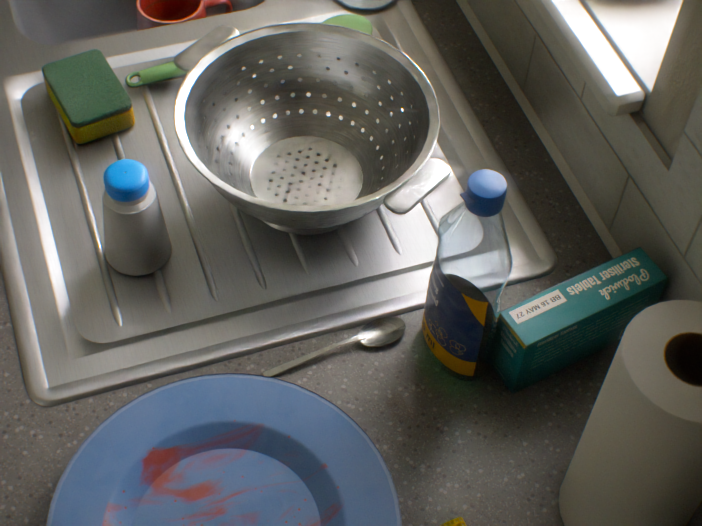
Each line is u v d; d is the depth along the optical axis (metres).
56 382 0.985
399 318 1.033
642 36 1.033
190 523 0.893
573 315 0.960
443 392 0.997
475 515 0.928
